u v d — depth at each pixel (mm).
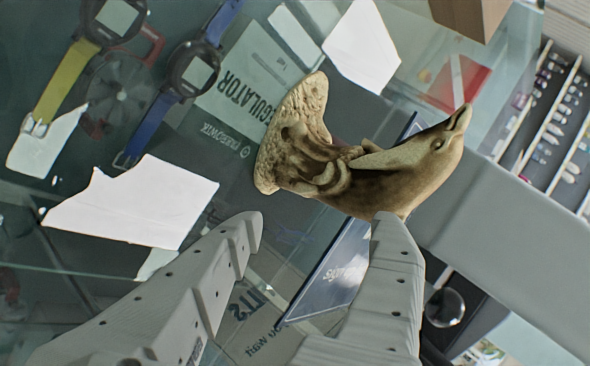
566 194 3234
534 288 467
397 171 129
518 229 494
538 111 3499
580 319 432
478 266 504
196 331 91
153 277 94
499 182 518
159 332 76
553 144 3378
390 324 76
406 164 127
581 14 2764
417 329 75
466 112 123
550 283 460
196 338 91
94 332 75
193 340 89
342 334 74
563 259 460
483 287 496
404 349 69
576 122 3322
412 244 99
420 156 125
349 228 264
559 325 441
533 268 474
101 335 75
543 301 458
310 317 309
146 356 72
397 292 84
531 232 486
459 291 973
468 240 518
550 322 447
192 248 103
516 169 916
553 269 463
